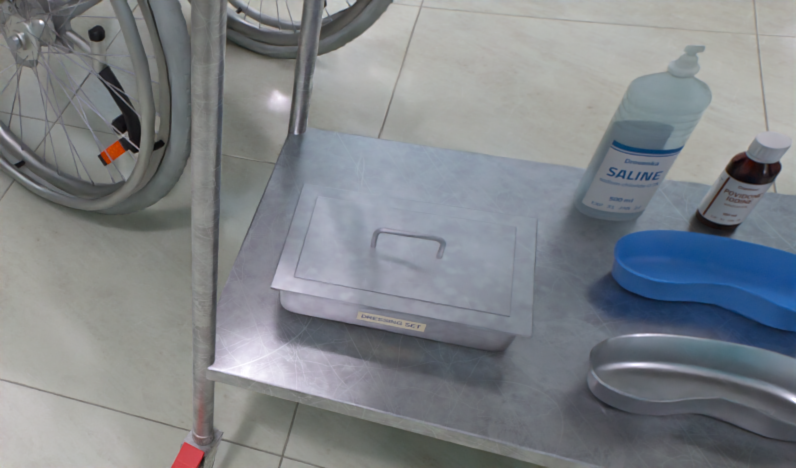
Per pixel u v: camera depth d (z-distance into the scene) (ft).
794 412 2.675
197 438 3.214
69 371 3.859
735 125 4.860
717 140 4.783
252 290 3.092
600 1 5.789
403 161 3.559
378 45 5.596
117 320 4.061
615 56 5.366
